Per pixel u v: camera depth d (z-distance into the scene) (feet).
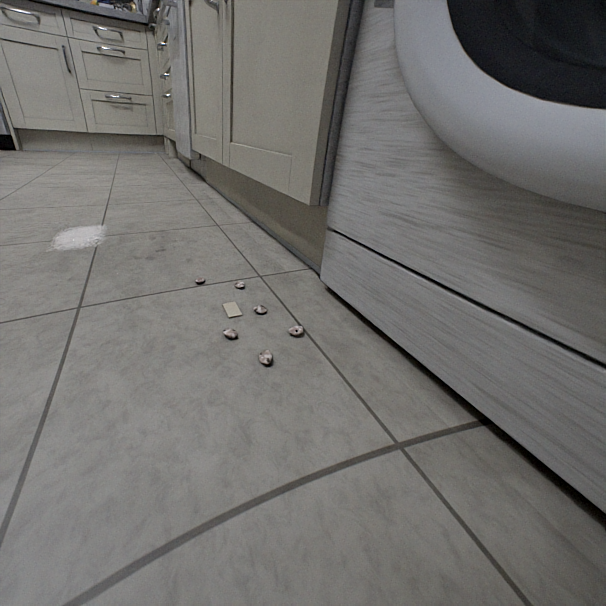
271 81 1.880
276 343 1.285
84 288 1.678
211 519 0.769
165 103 6.881
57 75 7.092
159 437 0.927
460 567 0.744
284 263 2.001
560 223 0.778
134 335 1.321
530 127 0.681
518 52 0.752
